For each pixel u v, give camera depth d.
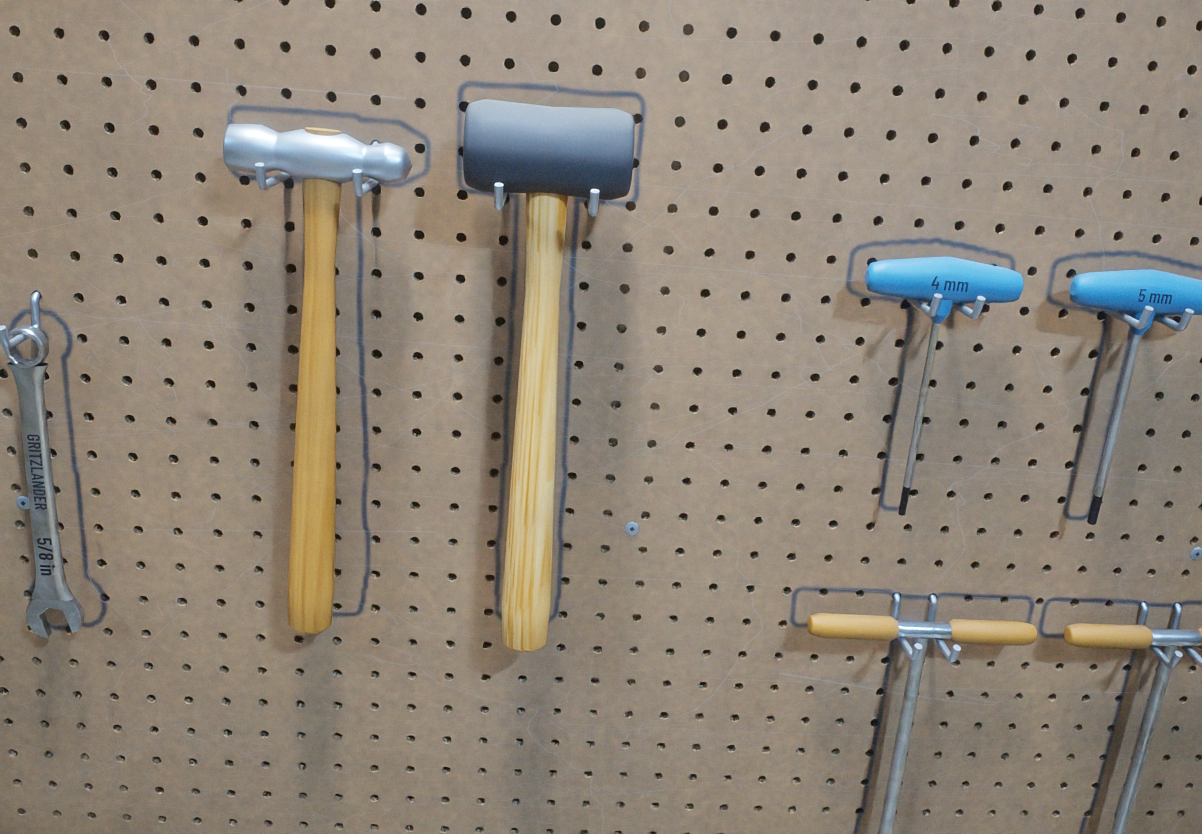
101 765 0.720
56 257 0.613
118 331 0.628
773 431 0.665
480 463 0.664
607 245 0.624
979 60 0.601
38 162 0.596
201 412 0.645
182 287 0.621
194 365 0.636
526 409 0.607
